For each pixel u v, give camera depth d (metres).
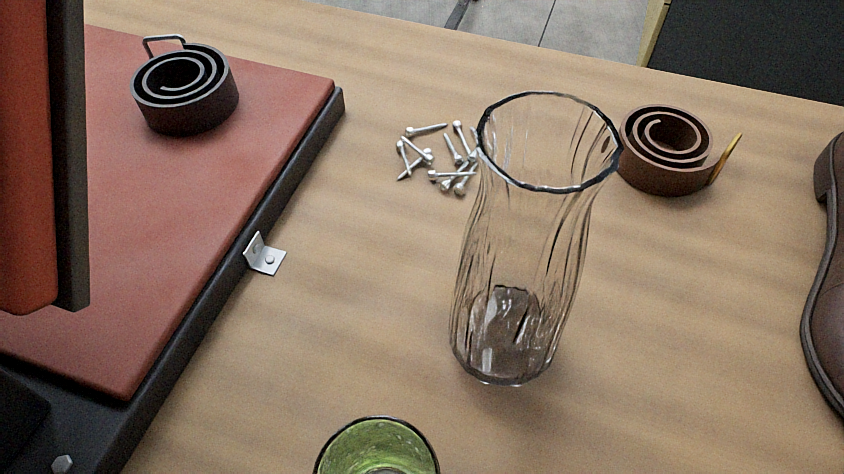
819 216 0.493
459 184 0.504
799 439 0.383
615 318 0.437
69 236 0.295
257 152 0.485
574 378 0.409
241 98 0.525
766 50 1.547
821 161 0.509
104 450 0.353
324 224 0.492
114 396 0.364
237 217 0.444
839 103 1.594
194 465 0.376
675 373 0.411
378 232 0.487
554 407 0.397
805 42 1.498
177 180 0.467
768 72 1.592
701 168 0.482
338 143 0.549
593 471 0.372
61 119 0.274
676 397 0.400
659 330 0.431
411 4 2.266
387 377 0.411
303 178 0.523
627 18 2.199
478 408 0.397
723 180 0.518
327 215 0.498
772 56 1.554
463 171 0.527
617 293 0.450
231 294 0.452
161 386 0.390
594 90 0.591
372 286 0.455
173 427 0.391
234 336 0.431
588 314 0.439
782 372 0.411
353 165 0.532
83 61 0.273
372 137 0.554
